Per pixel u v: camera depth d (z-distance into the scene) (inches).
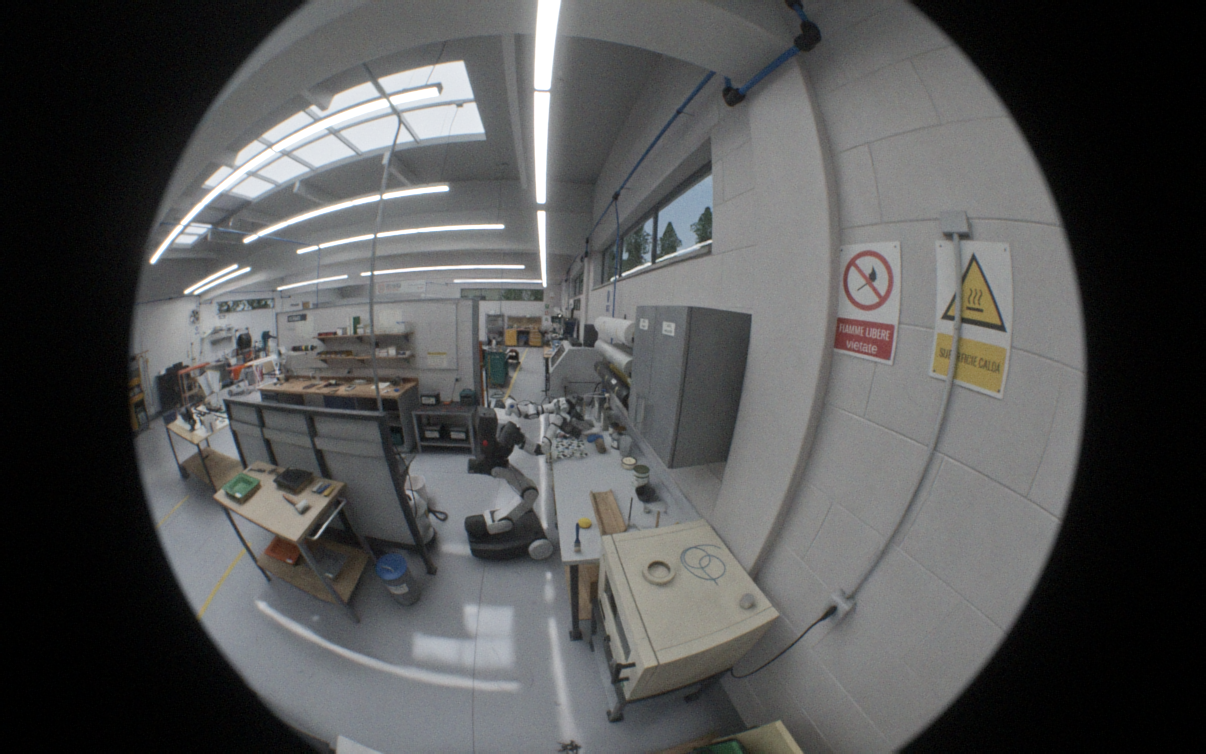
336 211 131.44
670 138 58.80
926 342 13.33
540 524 83.28
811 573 22.32
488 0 10.26
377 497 53.36
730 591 27.05
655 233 88.60
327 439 45.86
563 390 120.45
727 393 39.81
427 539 67.35
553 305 546.93
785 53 14.37
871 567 14.63
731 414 40.92
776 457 29.62
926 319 13.15
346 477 50.15
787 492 27.35
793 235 25.90
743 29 14.16
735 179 37.46
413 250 157.26
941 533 8.96
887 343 17.42
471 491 104.55
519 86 68.54
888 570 12.96
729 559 32.78
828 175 19.40
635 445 86.43
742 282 39.52
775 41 14.27
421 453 126.24
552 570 71.42
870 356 19.41
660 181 67.75
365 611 37.66
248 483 27.45
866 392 19.97
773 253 29.63
